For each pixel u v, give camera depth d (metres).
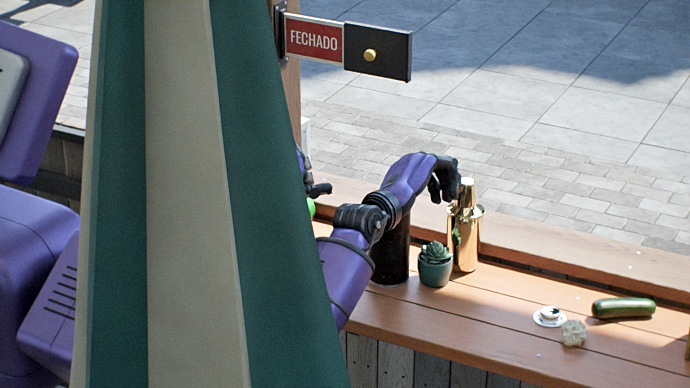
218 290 1.360
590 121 6.156
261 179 1.410
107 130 1.338
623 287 2.966
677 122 6.148
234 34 1.337
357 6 7.631
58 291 2.006
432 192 2.963
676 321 2.873
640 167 5.720
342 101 6.370
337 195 3.304
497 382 3.272
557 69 6.747
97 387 1.453
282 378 1.520
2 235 2.060
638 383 2.665
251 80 1.362
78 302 1.565
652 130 6.066
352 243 2.626
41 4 7.651
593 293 2.978
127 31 1.307
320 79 6.627
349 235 2.650
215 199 1.331
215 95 1.316
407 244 2.975
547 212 5.345
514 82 6.589
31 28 7.286
